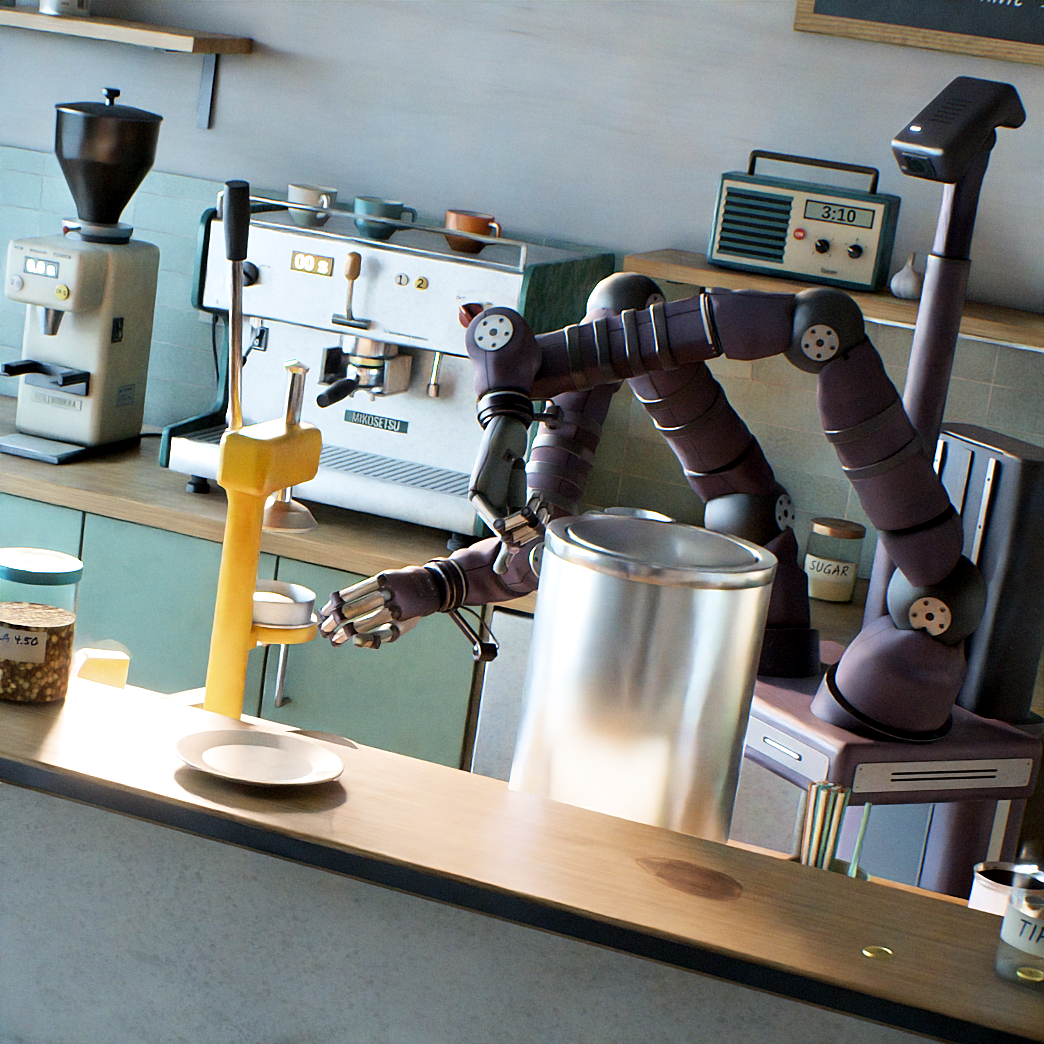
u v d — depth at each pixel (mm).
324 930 2798
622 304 3426
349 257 4493
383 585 3305
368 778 2791
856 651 3365
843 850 3773
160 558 4630
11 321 5349
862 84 4544
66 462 4843
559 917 2501
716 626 2937
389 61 4904
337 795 2726
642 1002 2659
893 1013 2378
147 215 5171
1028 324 4313
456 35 4839
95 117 4771
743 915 2527
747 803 4261
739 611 2948
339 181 4994
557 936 2684
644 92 4711
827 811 2751
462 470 4691
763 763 3448
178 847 2855
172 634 4650
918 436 3242
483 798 2772
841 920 2545
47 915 2944
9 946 2974
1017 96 3337
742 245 4499
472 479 3202
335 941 2795
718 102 4657
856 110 4557
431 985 2757
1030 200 4462
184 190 5127
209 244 4649
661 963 2469
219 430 4791
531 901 2512
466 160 4879
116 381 4918
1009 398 4535
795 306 3198
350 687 4522
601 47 4728
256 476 3042
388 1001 2782
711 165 4685
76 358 4881
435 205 4922
